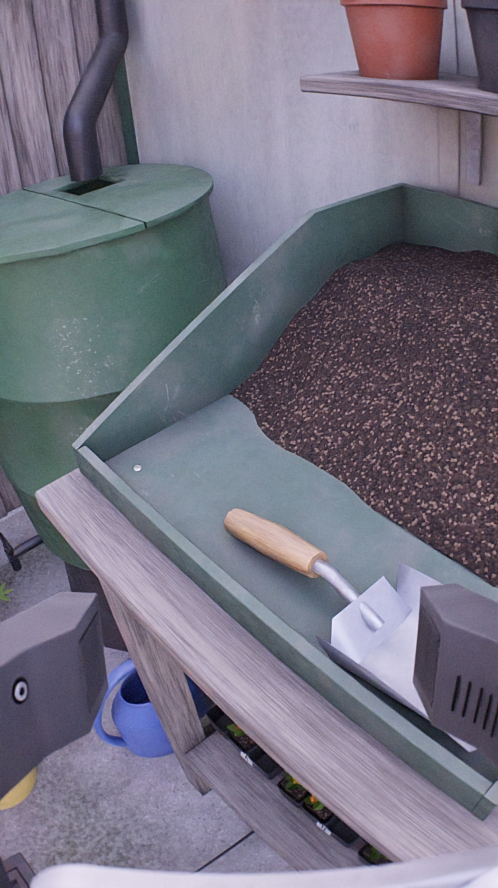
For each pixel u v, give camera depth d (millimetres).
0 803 1101
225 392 798
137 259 922
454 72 721
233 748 1017
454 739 367
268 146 1091
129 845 1070
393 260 829
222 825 1103
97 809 1142
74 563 1283
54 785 1190
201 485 669
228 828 1097
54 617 122
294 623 516
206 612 541
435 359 652
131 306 948
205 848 1060
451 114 764
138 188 1068
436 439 609
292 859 829
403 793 382
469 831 347
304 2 843
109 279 913
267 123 1062
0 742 95
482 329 644
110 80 1118
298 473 669
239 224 1273
